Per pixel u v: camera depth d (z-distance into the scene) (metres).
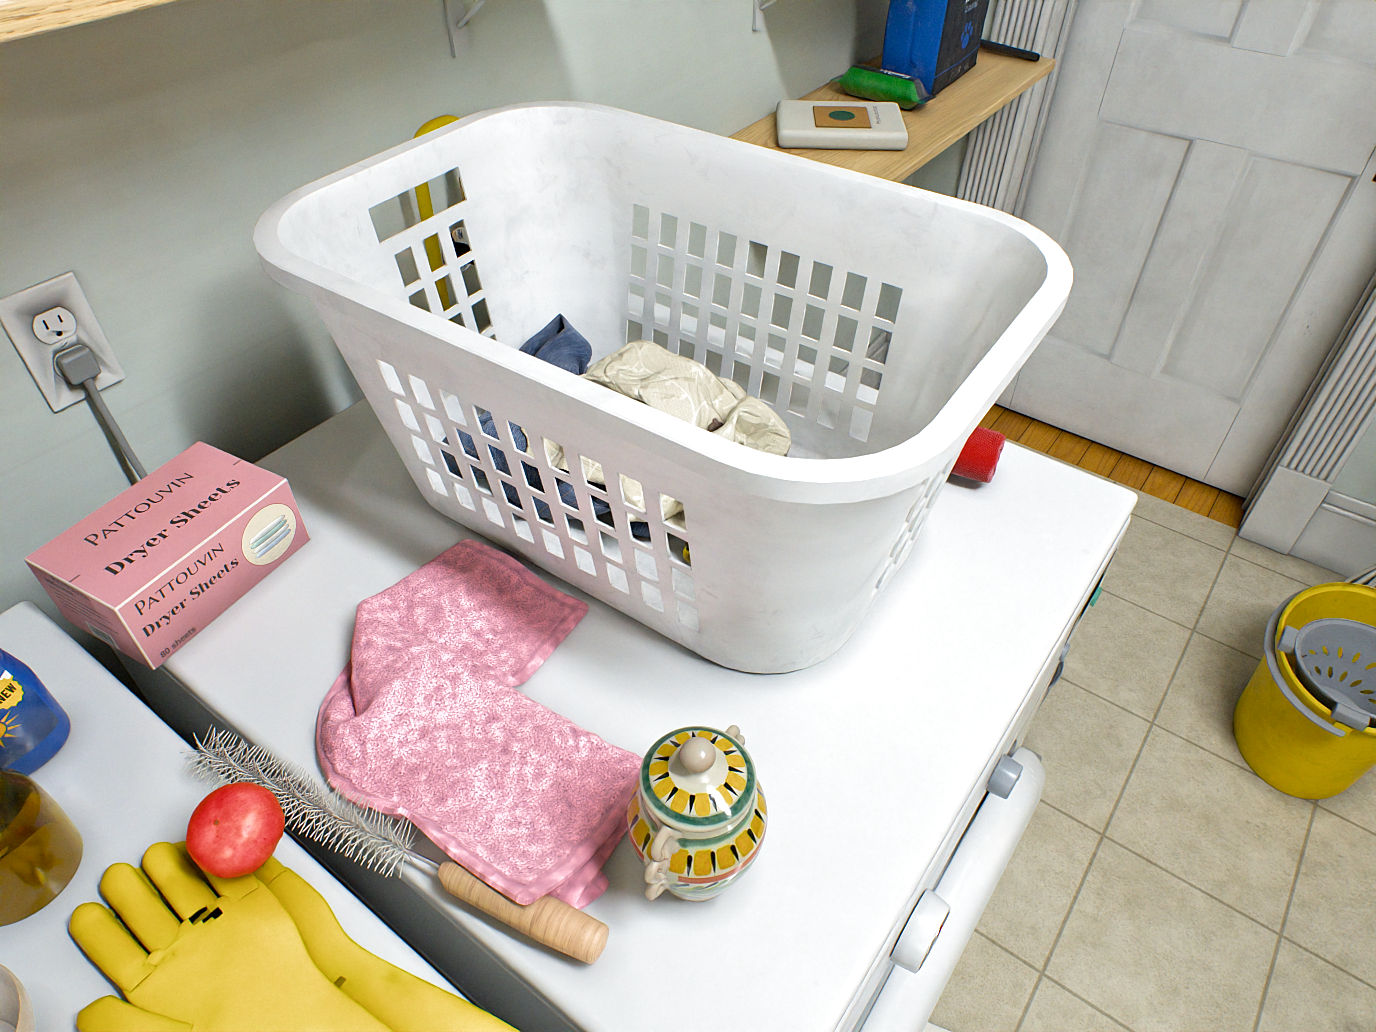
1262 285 2.037
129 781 0.664
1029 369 2.493
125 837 0.633
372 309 0.626
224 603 0.776
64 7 0.510
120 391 0.890
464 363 0.599
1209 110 1.911
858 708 0.711
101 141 0.787
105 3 0.525
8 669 0.631
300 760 0.677
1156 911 1.578
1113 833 1.682
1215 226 2.026
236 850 0.568
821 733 0.695
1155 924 1.562
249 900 0.586
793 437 0.934
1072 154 2.120
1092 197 2.151
